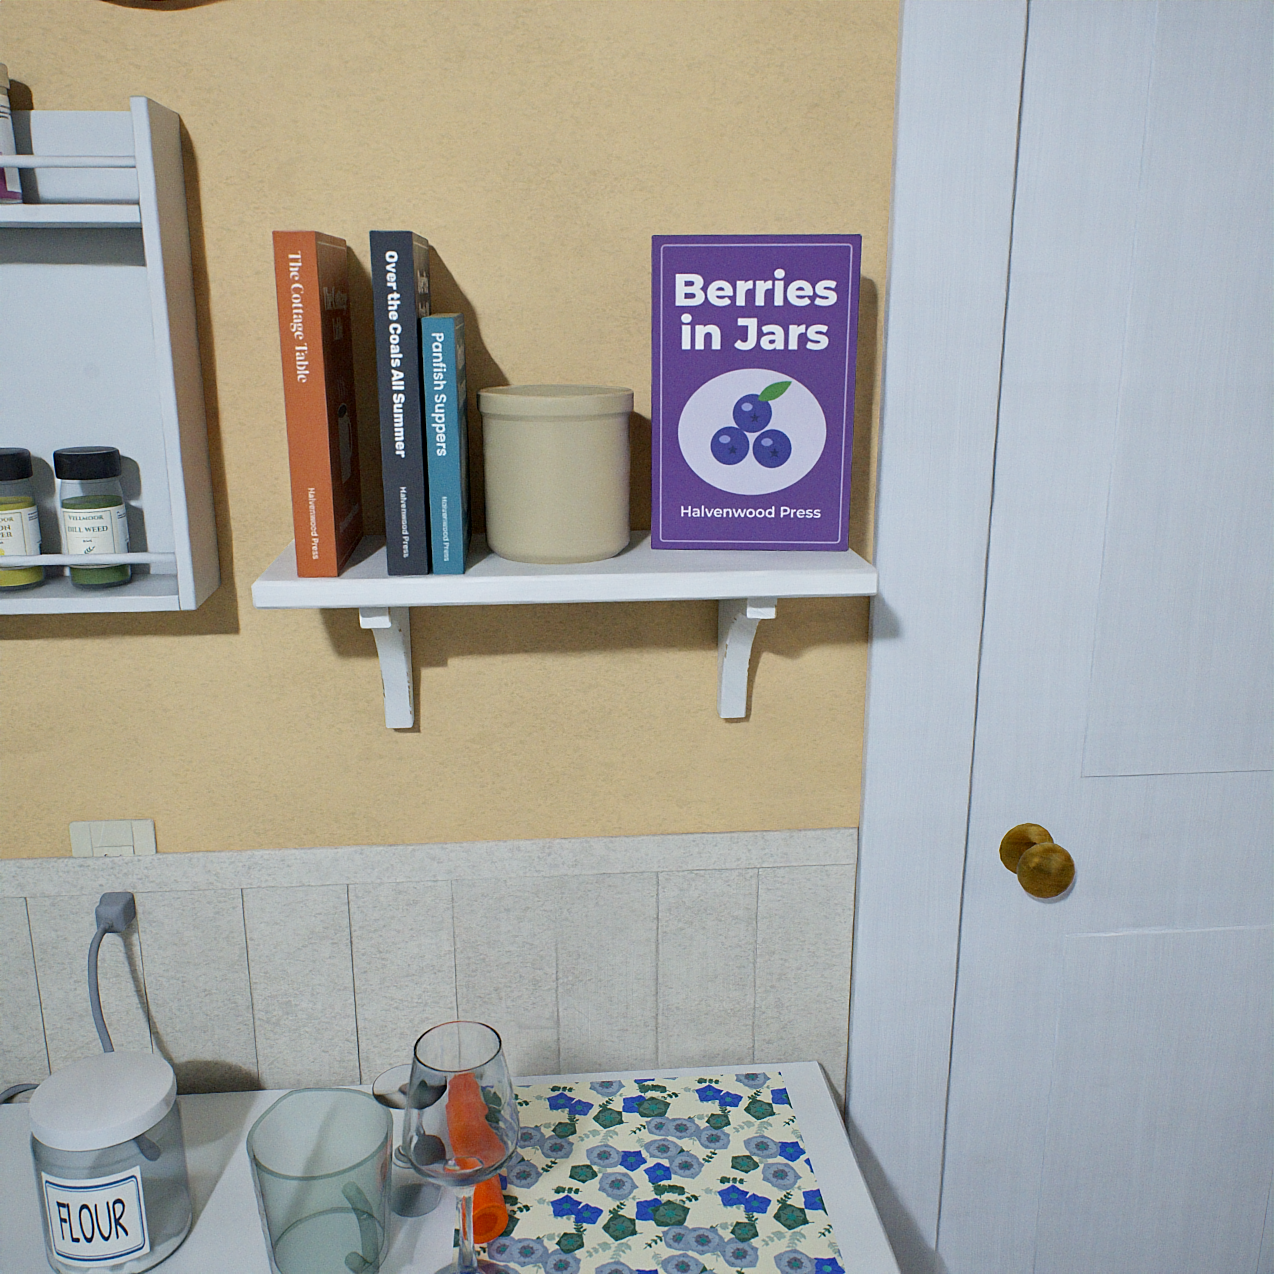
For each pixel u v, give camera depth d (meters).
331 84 0.942
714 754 1.110
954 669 1.089
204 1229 0.966
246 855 1.090
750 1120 1.090
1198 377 1.066
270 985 1.126
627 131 0.969
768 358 0.924
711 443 0.943
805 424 0.935
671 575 0.888
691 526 0.960
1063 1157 1.265
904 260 0.994
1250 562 1.114
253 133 0.947
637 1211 0.982
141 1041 1.130
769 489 0.949
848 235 0.898
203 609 1.038
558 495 0.895
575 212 0.981
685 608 1.073
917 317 1.007
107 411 0.985
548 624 1.066
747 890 1.141
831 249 0.901
